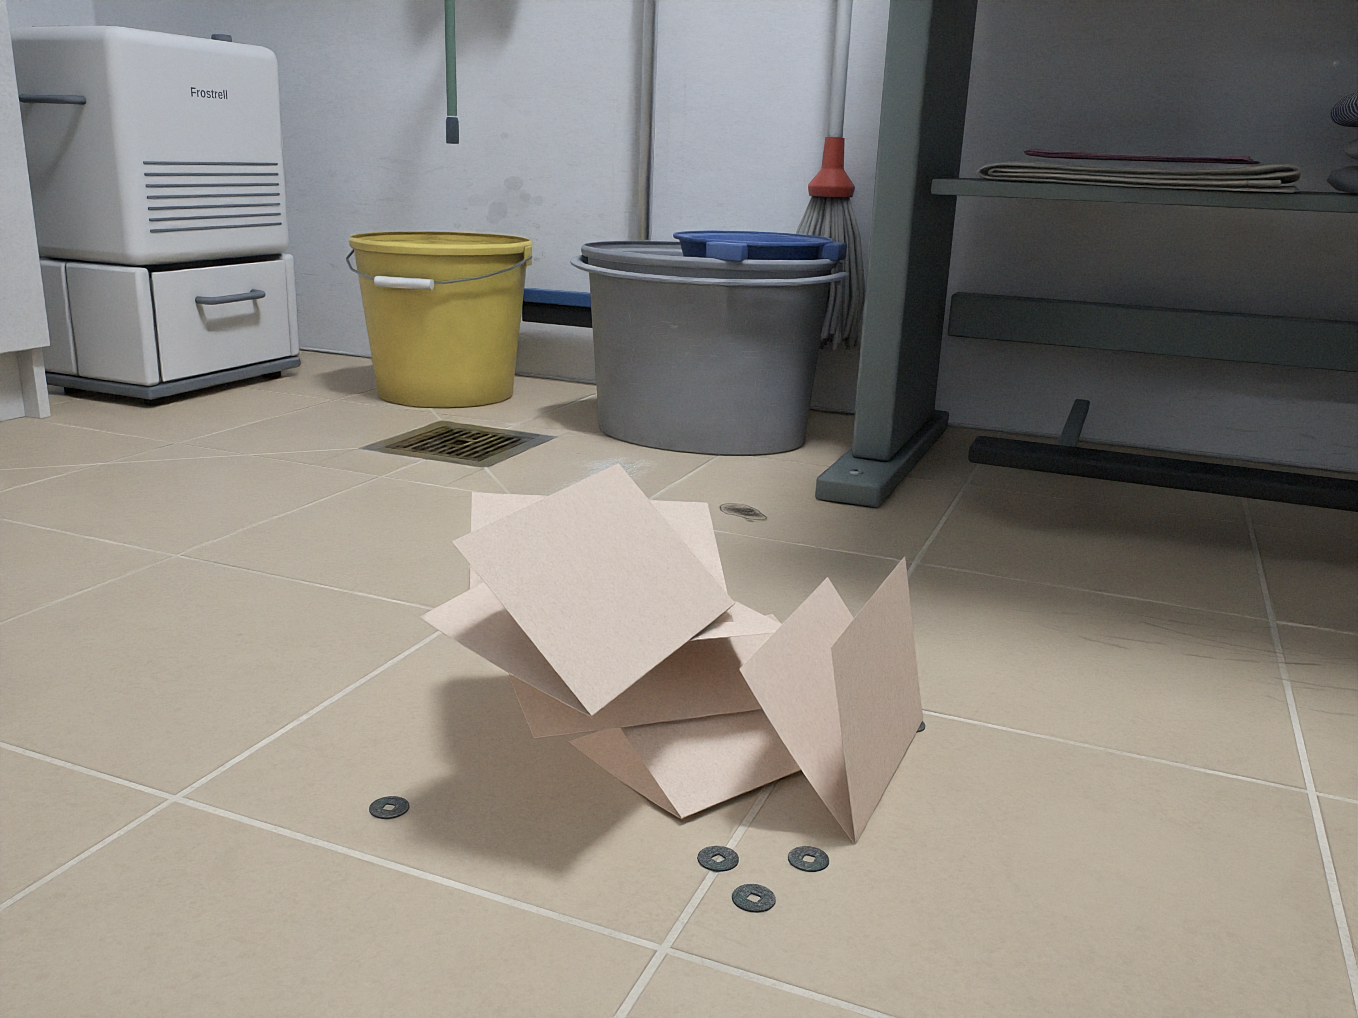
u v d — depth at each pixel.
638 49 1.844
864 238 1.783
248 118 1.818
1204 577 1.169
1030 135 1.652
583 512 0.739
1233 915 0.636
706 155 1.846
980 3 1.632
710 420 1.561
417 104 2.025
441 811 0.709
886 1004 0.560
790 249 1.500
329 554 1.145
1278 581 1.165
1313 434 1.612
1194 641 1.007
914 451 1.530
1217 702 0.893
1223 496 1.467
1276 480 1.189
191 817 0.693
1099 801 0.746
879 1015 0.554
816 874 0.660
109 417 1.670
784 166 1.802
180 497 1.311
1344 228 1.533
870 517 1.327
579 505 0.741
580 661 0.655
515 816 0.707
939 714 0.859
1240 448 1.654
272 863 0.652
